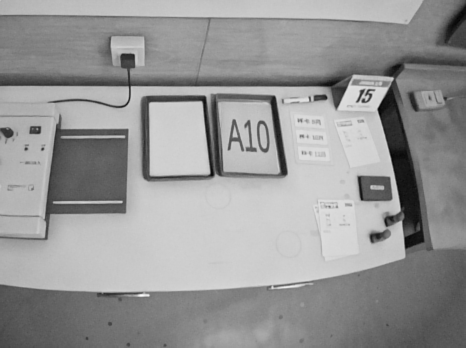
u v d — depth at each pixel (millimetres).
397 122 1452
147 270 856
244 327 1468
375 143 1051
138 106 1072
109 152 949
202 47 986
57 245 872
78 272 844
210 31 928
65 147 949
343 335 1426
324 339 1421
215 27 915
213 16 857
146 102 1069
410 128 991
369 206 955
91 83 1124
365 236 913
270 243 900
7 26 889
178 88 1110
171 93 1100
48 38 934
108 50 983
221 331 1458
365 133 1065
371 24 918
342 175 998
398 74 1056
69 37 933
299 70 1096
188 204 939
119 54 939
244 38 957
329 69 1096
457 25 862
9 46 956
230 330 1461
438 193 889
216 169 989
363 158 1024
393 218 910
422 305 1496
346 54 1031
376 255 884
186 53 1005
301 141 1041
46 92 1079
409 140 992
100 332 1431
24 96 1069
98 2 807
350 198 965
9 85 1121
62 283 828
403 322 1457
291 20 901
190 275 855
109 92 1090
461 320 1490
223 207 940
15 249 859
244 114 1068
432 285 1541
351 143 1046
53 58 1008
